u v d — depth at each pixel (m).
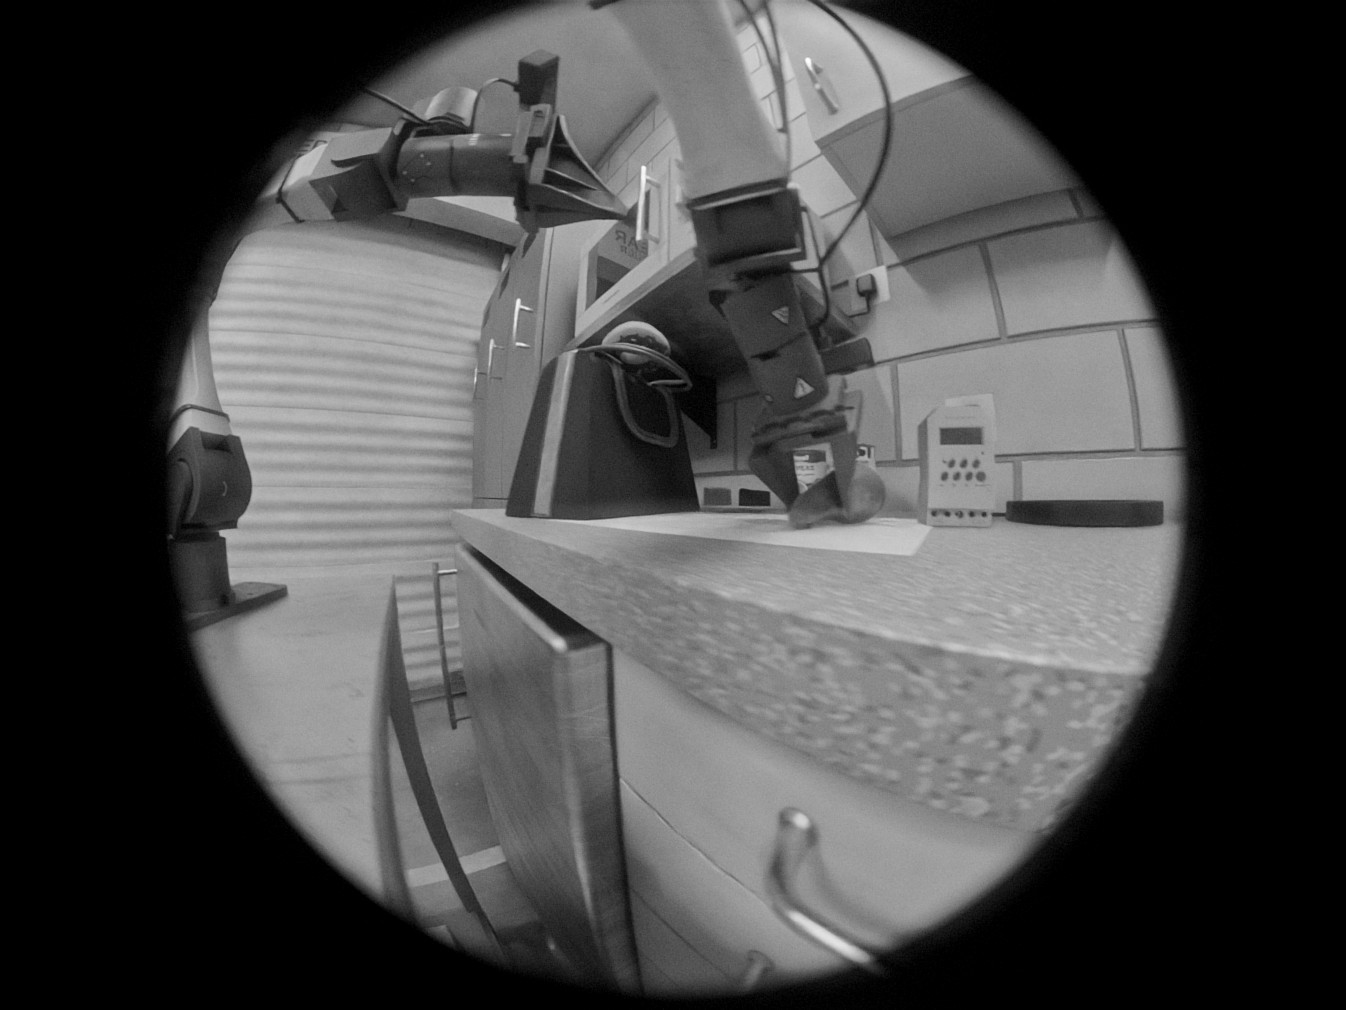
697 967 0.154
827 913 0.096
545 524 0.336
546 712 0.225
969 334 0.493
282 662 0.143
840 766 0.070
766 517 0.452
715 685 0.103
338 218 0.215
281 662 0.143
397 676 0.377
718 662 0.102
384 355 1.246
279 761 0.073
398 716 0.370
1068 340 0.369
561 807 0.220
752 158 0.159
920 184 0.428
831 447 0.257
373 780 0.088
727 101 0.129
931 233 0.516
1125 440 0.312
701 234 0.218
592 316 0.708
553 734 0.217
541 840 0.285
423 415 1.370
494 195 0.246
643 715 0.201
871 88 0.306
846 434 0.245
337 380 1.129
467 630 0.516
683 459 0.640
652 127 1.226
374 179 0.196
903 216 0.513
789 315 0.242
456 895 0.467
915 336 0.565
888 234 0.570
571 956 0.314
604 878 0.217
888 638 0.065
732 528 0.301
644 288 0.537
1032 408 0.425
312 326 1.040
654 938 0.198
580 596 0.175
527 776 0.289
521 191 0.231
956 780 0.050
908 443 0.584
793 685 0.082
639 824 0.207
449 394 1.443
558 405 0.431
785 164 0.172
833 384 0.287
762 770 0.133
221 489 0.166
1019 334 0.430
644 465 0.509
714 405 0.954
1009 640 0.053
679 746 0.175
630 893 0.224
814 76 0.327
